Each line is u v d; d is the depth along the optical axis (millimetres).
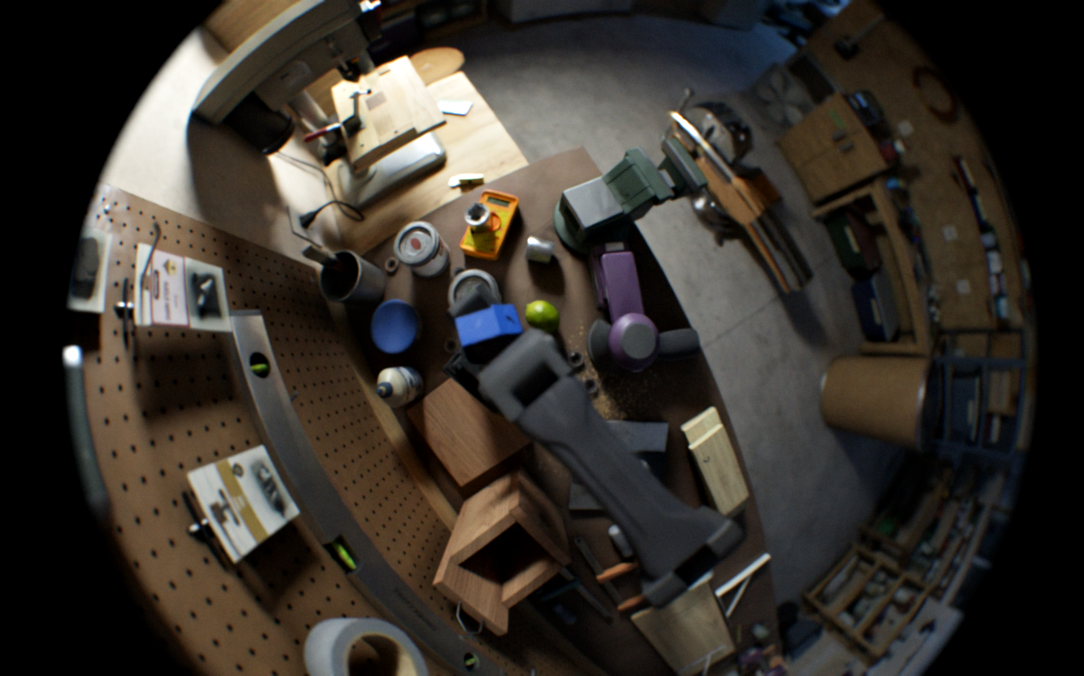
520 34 1469
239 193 311
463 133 788
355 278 584
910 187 843
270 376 266
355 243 774
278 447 240
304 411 339
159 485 78
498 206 599
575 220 582
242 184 320
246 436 215
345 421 428
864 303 1596
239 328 236
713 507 656
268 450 236
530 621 578
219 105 156
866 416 1252
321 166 748
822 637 1291
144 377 91
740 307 1624
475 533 442
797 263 1230
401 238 519
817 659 1091
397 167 738
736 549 699
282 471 236
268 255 357
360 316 611
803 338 1673
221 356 213
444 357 629
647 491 226
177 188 143
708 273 1603
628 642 685
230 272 254
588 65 1517
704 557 242
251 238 346
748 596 716
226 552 119
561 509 655
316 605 178
